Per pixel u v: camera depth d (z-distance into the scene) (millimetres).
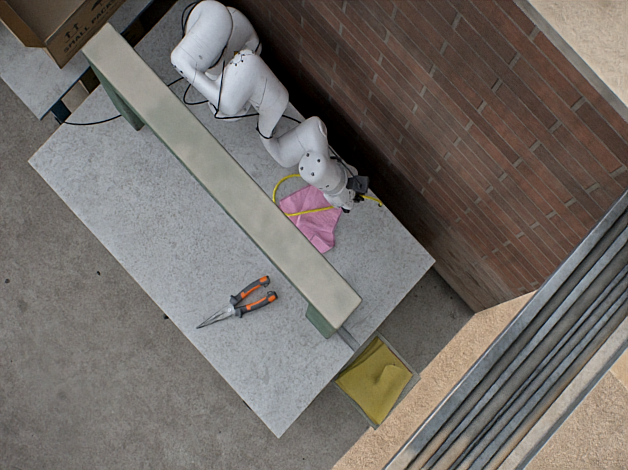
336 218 3376
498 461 1839
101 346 4111
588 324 1866
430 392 4140
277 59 3693
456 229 3403
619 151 1951
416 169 3253
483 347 4161
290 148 2992
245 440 4100
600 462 4140
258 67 2809
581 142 2064
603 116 1897
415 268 3372
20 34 3043
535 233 2745
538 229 2699
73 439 4078
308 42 3183
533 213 2635
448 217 3372
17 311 4111
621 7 1764
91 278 4131
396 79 2740
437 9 2161
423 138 2939
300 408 3323
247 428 4104
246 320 3340
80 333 4112
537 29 1854
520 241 2911
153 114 2788
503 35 1991
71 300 4122
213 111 3382
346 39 2839
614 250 1895
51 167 3359
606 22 1761
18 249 4131
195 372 4115
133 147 3374
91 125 3375
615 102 1773
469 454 1842
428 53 2398
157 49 3403
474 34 2100
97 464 4073
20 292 4117
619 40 1759
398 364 3673
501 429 1847
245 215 2774
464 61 2253
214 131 3387
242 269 3353
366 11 2534
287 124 3397
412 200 3605
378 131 3288
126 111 3129
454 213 3272
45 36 3349
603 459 4141
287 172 3384
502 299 3603
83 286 4128
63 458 4071
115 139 3374
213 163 2783
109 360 4107
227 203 2775
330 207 3369
